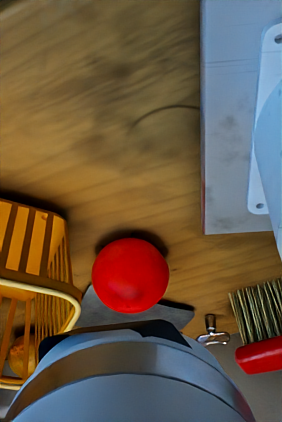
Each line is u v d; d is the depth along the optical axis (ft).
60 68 0.888
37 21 0.824
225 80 0.838
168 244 1.252
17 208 1.075
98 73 0.895
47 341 0.617
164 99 0.936
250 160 0.960
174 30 0.835
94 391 0.369
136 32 0.838
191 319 1.472
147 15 0.816
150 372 0.396
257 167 0.960
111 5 0.804
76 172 1.072
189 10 0.810
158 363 0.415
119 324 0.545
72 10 0.810
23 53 0.867
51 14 0.815
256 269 1.329
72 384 0.391
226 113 0.887
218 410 0.373
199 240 1.240
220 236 1.229
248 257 1.290
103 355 0.430
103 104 0.944
